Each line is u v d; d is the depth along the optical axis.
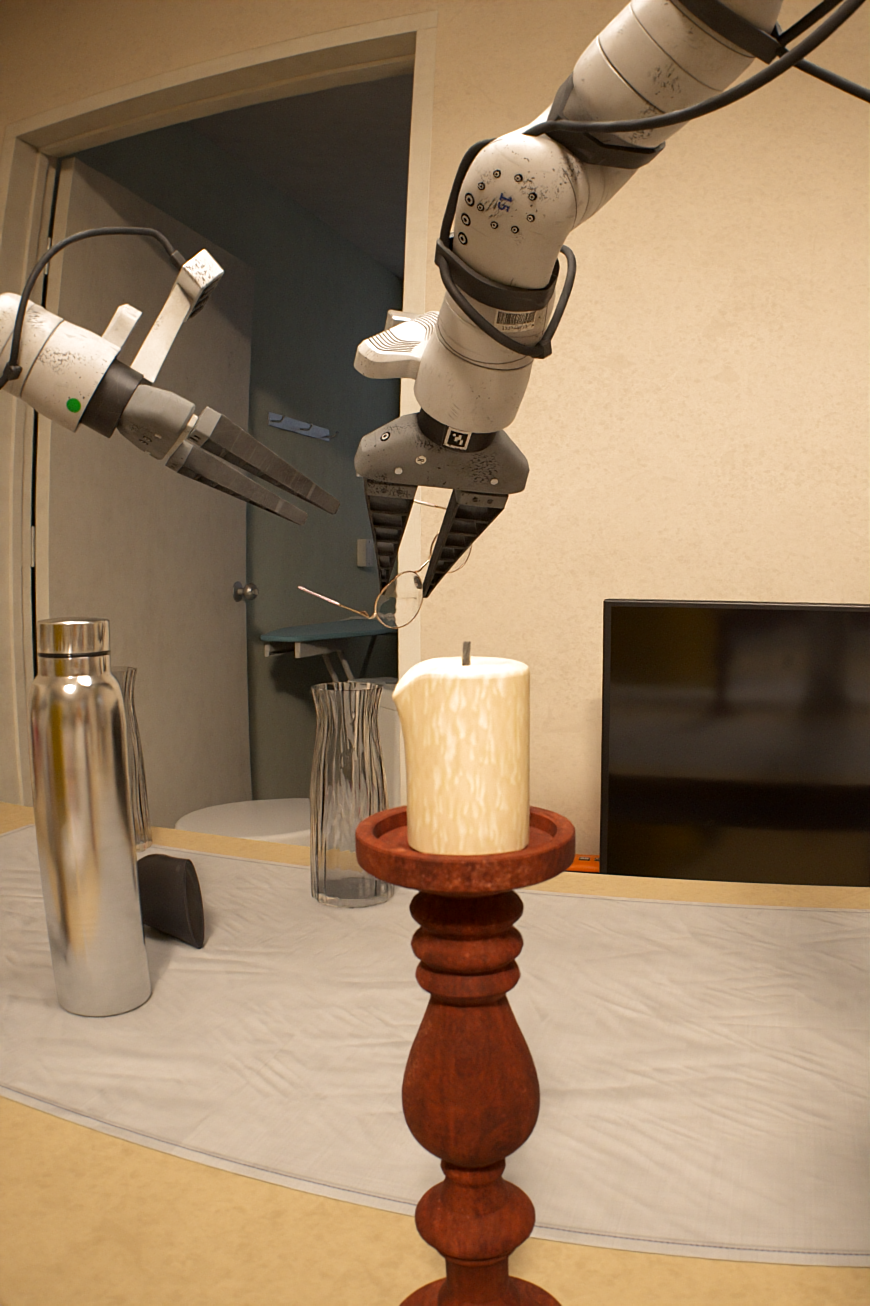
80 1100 0.467
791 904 0.845
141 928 0.607
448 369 0.581
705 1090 0.520
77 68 1.606
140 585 2.250
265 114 2.510
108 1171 0.405
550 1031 0.600
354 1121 0.480
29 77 1.638
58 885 0.563
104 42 1.587
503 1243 0.290
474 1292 0.299
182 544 2.449
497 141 0.469
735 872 1.155
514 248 0.499
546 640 1.463
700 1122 0.485
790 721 1.126
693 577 1.404
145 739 2.282
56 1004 0.583
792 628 1.118
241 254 2.922
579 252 1.404
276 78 1.573
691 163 1.352
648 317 1.388
